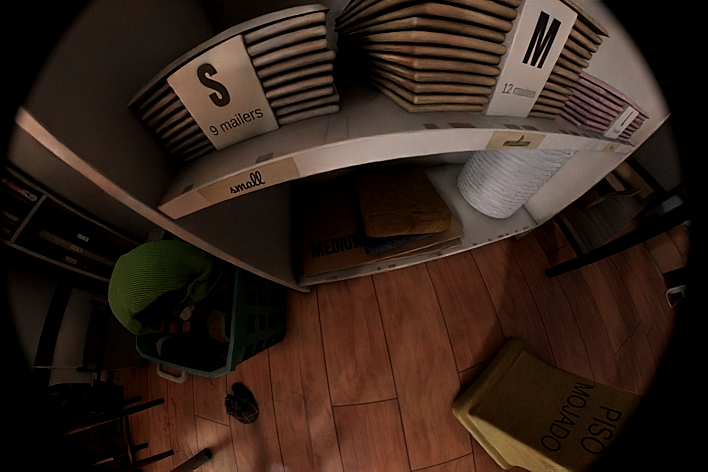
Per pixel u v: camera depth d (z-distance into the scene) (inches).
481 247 19.54
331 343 16.70
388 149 4.01
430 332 15.68
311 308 19.12
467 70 2.82
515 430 4.79
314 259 16.67
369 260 15.81
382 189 15.61
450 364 13.37
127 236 23.83
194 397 13.09
